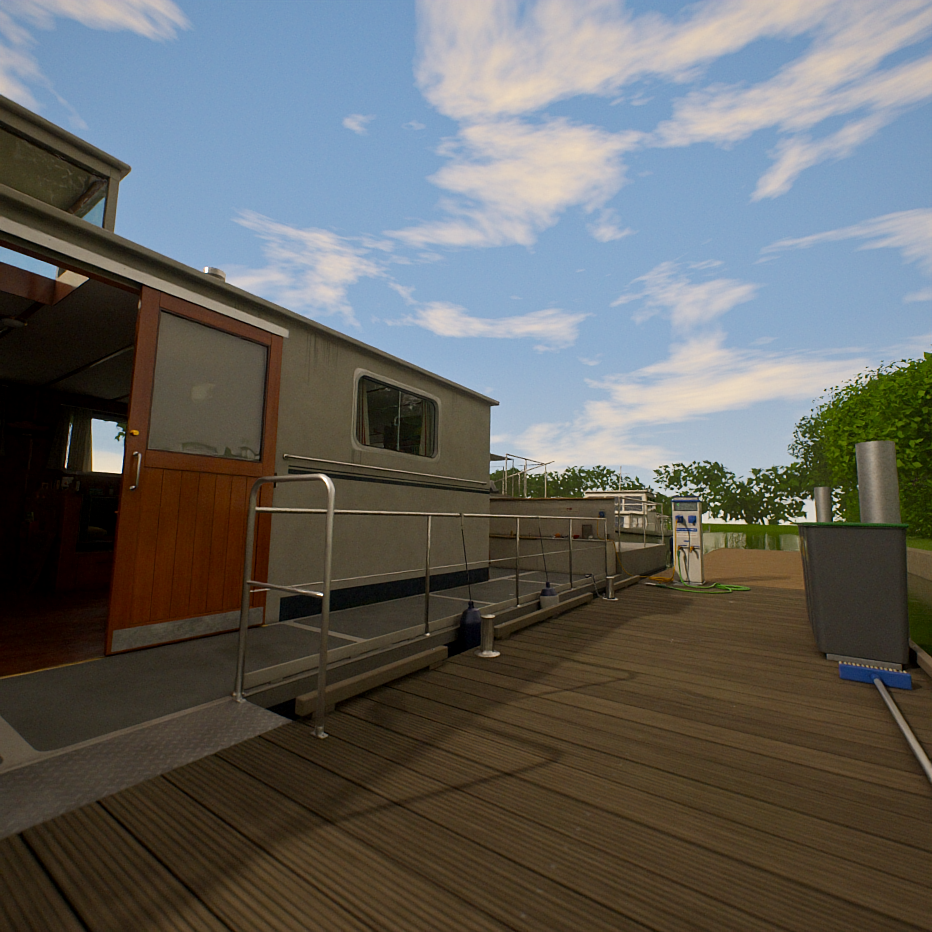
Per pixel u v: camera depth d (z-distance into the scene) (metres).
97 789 1.204
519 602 3.862
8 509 4.709
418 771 1.321
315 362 3.454
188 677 2.030
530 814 1.139
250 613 2.900
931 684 2.141
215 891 0.888
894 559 2.384
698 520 5.469
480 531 5.255
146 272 2.538
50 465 4.975
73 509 4.154
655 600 4.259
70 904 0.860
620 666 2.310
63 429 5.075
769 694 1.973
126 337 3.467
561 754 1.433
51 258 2.210
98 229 2.296
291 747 1.442
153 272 2.567
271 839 1.033
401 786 1.246
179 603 2.572
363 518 3.784
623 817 1.139
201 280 2.719
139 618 2.410
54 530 4.133
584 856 1.001
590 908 0.867
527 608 3.915
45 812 1.109
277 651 2.440
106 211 2.545
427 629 2.838
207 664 2.209
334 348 3.610
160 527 2.510
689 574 5.465
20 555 4.714
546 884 0.922
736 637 2.944
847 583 2.482
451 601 3.992
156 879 0.914
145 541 2.448
